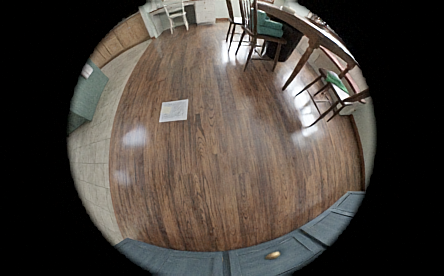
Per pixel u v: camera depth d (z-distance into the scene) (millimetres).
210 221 640
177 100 930
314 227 419
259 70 1063
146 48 1375
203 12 1267
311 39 364
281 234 577
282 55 1020
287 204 664
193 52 1183
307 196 670
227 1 526
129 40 1269
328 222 369
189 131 841
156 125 857
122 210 602
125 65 1248
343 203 435
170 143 811
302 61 566
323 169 734
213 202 687
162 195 689
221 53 1162
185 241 570
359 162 712
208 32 1441
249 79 1010
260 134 836
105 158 748
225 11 1521
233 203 685
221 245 568
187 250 537
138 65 1181
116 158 757
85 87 643
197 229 615
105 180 675
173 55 1184
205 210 667
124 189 674
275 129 849
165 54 1212
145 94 970
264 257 343
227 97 935
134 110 912
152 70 1098
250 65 1087
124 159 759
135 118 883
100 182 658
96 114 932
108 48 1072
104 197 610
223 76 1017
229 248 557
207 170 756
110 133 836
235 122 864
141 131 841
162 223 612
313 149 796
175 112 892
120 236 478
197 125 856
